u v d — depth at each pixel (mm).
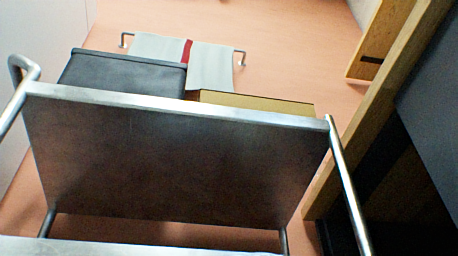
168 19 1939
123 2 1975
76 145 817
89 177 897
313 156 865
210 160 865
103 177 899
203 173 898
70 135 795
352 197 681
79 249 514
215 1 2198
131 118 765
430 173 665
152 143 819
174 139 812
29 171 1123
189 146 829
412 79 752
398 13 1579
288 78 1762
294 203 999
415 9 703
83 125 775
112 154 841
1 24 890
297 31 2127
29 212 1029
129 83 834
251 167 887
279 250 1096
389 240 1130
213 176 907
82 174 888
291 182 933
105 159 853
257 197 975
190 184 927
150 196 959
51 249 506
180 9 2043
